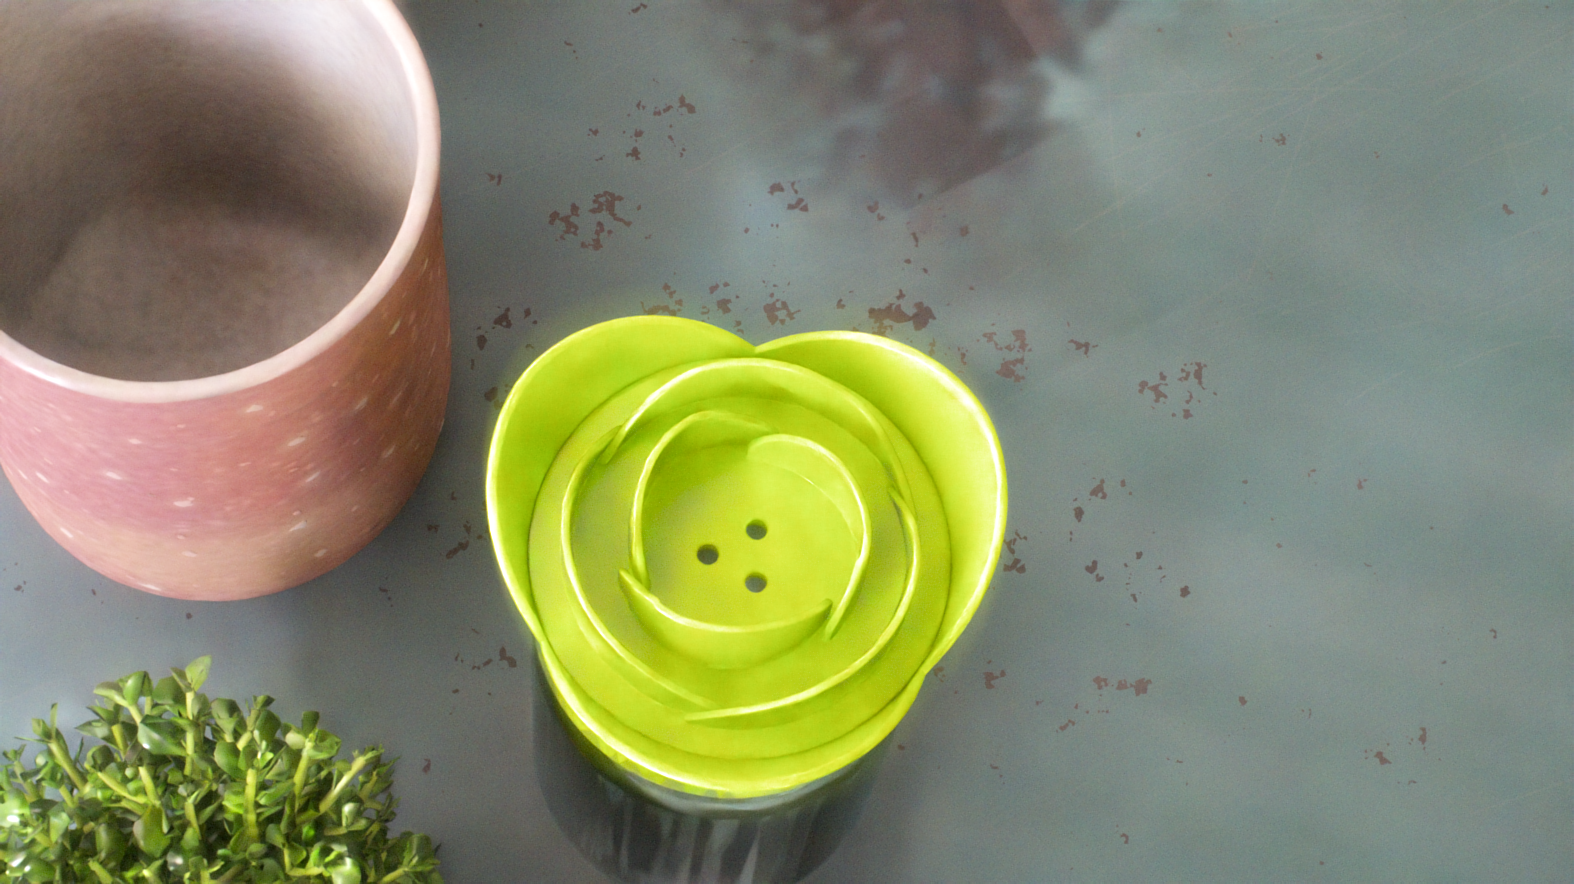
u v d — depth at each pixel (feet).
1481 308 1.859
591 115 1.857
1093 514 1.805
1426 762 1.775
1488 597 1.807
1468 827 1.766
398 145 1.600
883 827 1.744
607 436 1.456
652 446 1.467
